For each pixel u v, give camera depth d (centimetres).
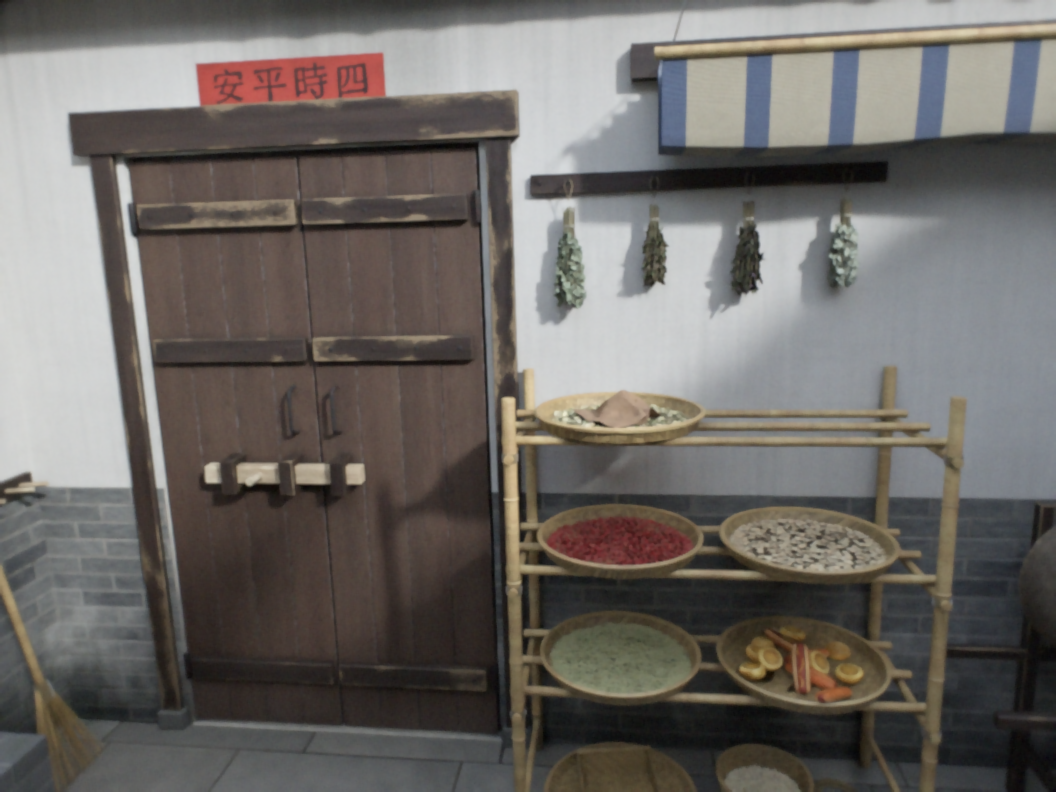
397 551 265.4
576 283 233.7
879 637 250.2
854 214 226.1
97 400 267.2
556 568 212.1
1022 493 235.9
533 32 226.9
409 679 271.1
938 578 192.9
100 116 243.3
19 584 268.6
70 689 292.1
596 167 232.2
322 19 233.4
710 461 245.6
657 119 227.5
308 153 246.8
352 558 267.9
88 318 261.6
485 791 248.9
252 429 263.0
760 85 199.7
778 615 252.9
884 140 199.8
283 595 274.0
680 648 237.3
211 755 270.5
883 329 231.4
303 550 269.6
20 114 250.5
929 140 198.9
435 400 253.2
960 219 223.0
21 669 269.6
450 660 271.1
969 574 242.8
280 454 263.9
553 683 267.4
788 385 238.0
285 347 252.6
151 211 249.1
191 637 281.9
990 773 250.9
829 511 237.0
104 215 251.0
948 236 224.2
